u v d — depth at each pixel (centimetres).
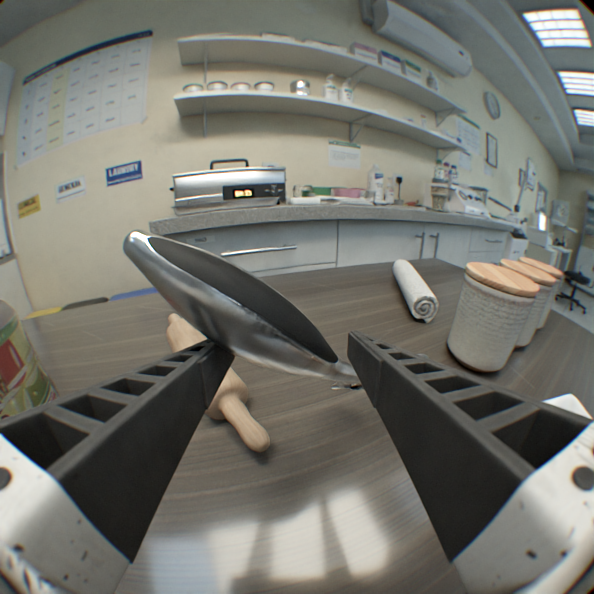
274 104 78.7
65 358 22.8
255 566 7.2
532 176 129.8
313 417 17.9
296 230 62.9
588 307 160.3
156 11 39.8
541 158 178.6
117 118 65.8
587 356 16.3
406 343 26.7
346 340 28.1
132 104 65.4
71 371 20.7
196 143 85.6
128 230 90.9
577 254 229.7
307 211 57.6
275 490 12.1
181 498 10.9
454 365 22.0
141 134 74.3
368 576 6.2
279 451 15.0
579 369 15.0
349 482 12.4
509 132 138.5
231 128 87.5
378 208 63.6
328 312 34.9
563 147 136.5
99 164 72.2
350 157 110.6
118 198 83.0
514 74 73.4
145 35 47.1
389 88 93.3
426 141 113.4
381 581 5.7
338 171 112.5
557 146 146.3
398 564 6.5
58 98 44.6
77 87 47.2
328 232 66.2
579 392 12.2
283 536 9.1
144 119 71.4
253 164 98.4
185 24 51.1
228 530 9.3
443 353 24.2
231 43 55.1
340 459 14.1
